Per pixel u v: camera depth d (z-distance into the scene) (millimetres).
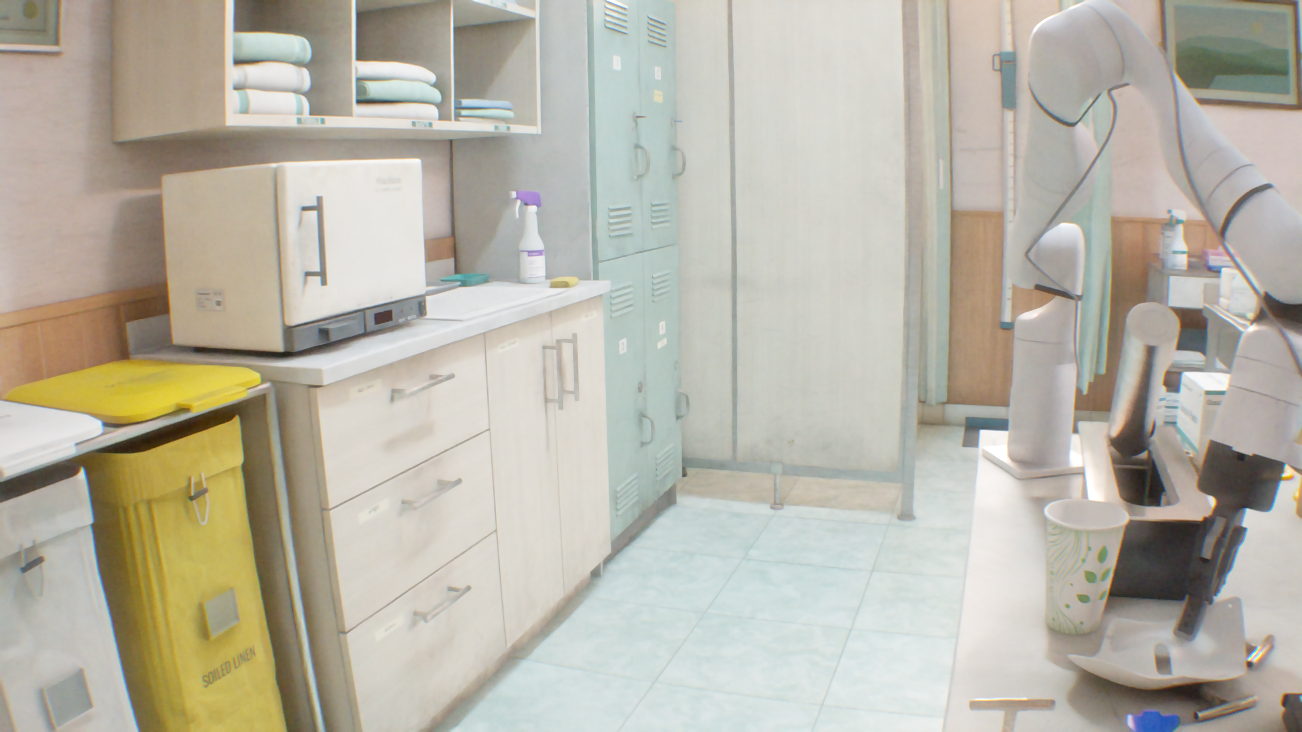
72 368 1527
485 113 2401
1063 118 928
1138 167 3929
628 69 2780
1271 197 714
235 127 1544
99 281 1589
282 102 1691
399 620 1743
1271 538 974
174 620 1328
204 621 1380
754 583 2763
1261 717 626
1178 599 848
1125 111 3903
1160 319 936
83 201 1537
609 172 2688
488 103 2405
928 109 3839
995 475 1275
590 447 2579
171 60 1503
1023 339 1269
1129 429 1038
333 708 1636
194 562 1378
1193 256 3858
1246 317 2206
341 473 1575
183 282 1612
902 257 3084
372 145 2390
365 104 1932
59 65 1445
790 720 2019
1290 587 843
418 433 1798
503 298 2255
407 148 2541
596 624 2518
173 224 1598
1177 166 790
